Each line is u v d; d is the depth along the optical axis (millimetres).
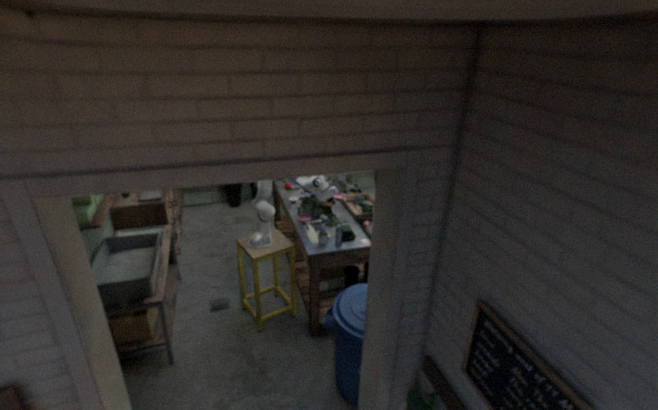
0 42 887
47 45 906
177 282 4062
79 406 1363
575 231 948
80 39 916
